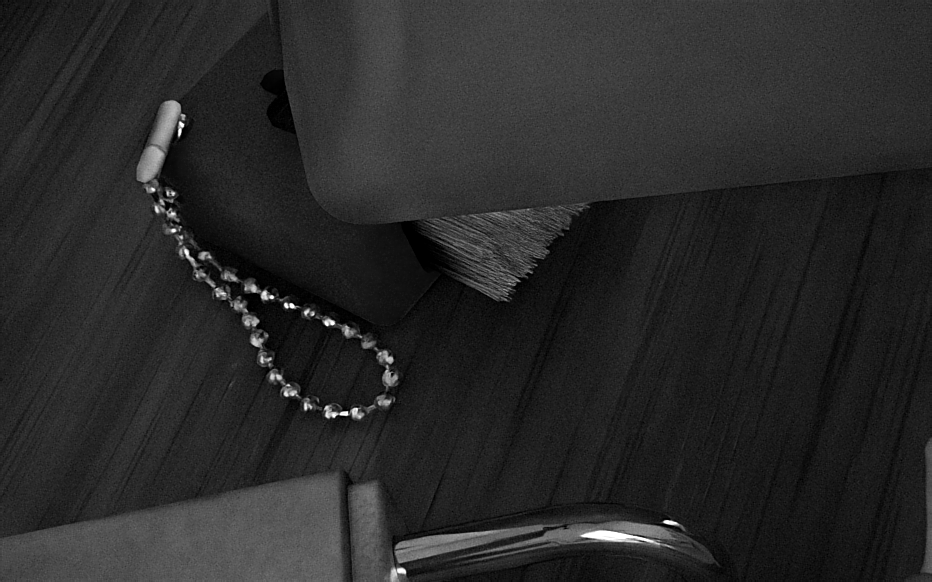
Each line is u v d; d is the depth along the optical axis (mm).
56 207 241
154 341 221
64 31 264
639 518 150
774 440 187
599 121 129
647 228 209
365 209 145
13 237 240
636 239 209
